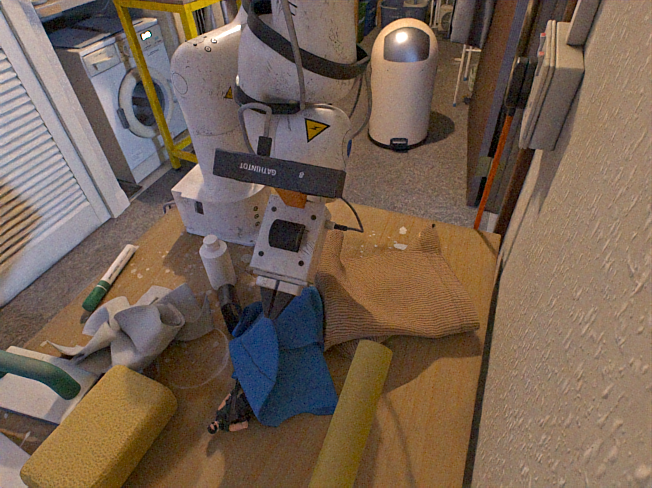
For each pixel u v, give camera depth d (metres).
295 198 0.427
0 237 1.554
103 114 1.924
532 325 0.313
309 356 0.467
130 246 0.633
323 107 0.461
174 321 0.500
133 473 0.407
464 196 1.994
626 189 0.192
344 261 0.600
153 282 0.595
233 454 0.415
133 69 1.982
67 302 1.627
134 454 0.396
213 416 0.445
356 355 0.318
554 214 0.336
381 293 0.522
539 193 0.438
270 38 0.382
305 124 0.455
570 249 0.262
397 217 0.673
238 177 0.379
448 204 1.955
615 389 0.152
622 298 0.166
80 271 1.752
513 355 0.356
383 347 0.314
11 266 1.608
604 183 0.227
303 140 0.452
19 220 1.597
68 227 1.799
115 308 0.537
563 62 0.371
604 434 0.152
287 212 0.456
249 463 0.408
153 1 1.606
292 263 0.443
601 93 0.284
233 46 0.517
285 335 0.481
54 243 1.755
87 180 1.831
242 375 0.443
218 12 2.379
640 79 0.212
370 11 3.757
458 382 0.459
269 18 0.398
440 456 0.404
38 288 1.691
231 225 0.631
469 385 0.456
